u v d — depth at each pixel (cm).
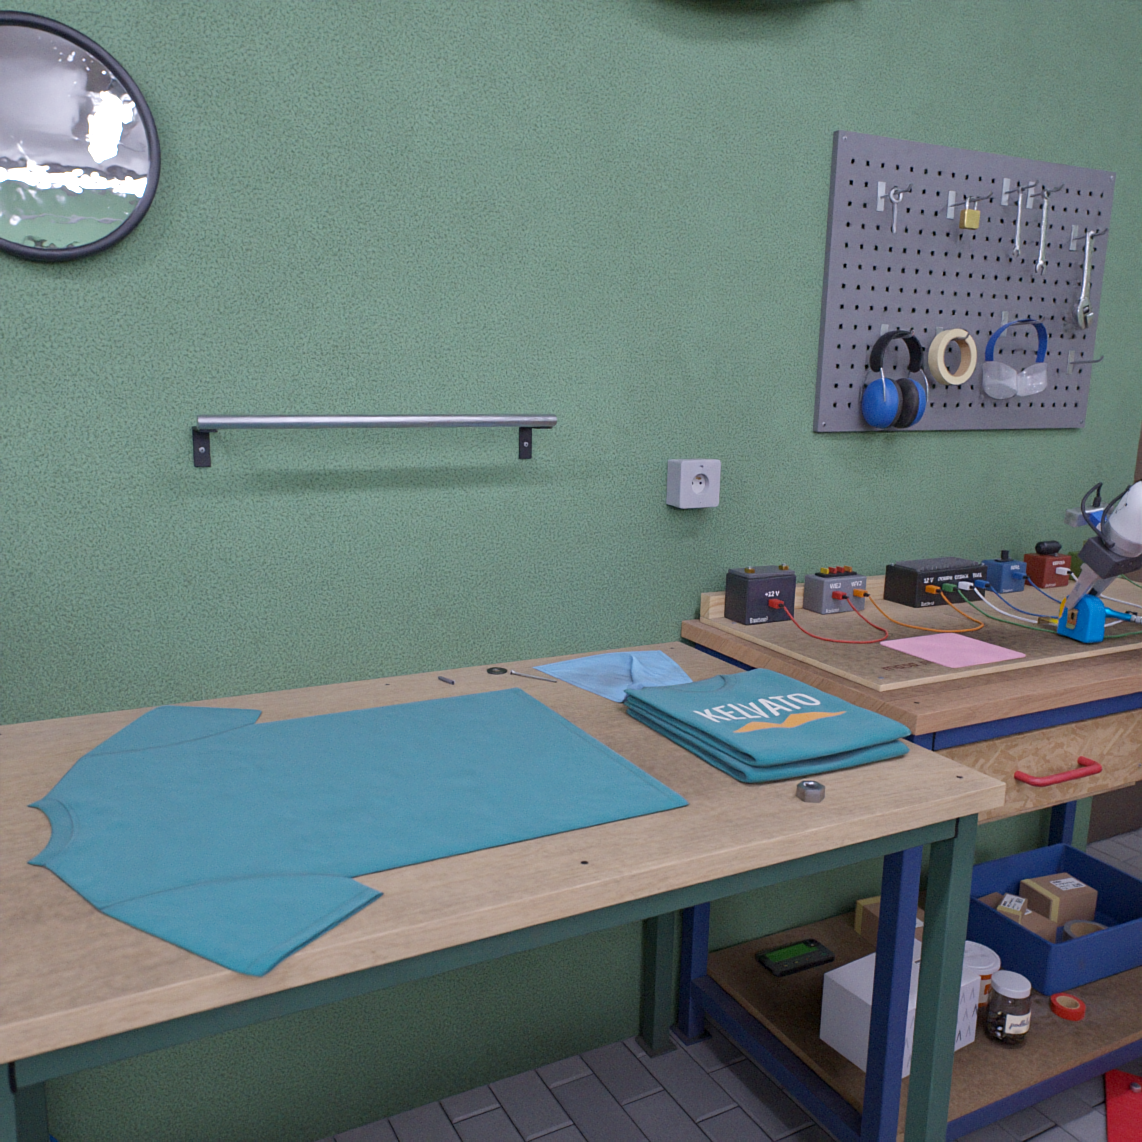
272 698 158.6
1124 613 195.9
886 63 194.7
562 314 173.5
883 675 159.0
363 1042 181.9
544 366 173.7
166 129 141.1
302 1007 93.5
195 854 107.0
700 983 205.4
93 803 118.6
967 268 211.8
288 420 147.0
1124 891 226.1
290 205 150.2
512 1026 196.2
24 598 143.7
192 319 147.0
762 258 190.0
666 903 111.3
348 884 101.3
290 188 149.8
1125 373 243.3
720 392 191.3
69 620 146.9
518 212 166.5
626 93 171.4
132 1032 86.7
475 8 157.3
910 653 171.2
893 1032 158.1
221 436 151.8
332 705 155.9
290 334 153.6
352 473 161.9
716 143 181.1
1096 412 241.1
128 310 143.0
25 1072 83.3
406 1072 187.1
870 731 138.2
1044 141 217.3
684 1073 200.2
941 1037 137.8
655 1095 194.1
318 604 163.3
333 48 149.0
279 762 132.0
